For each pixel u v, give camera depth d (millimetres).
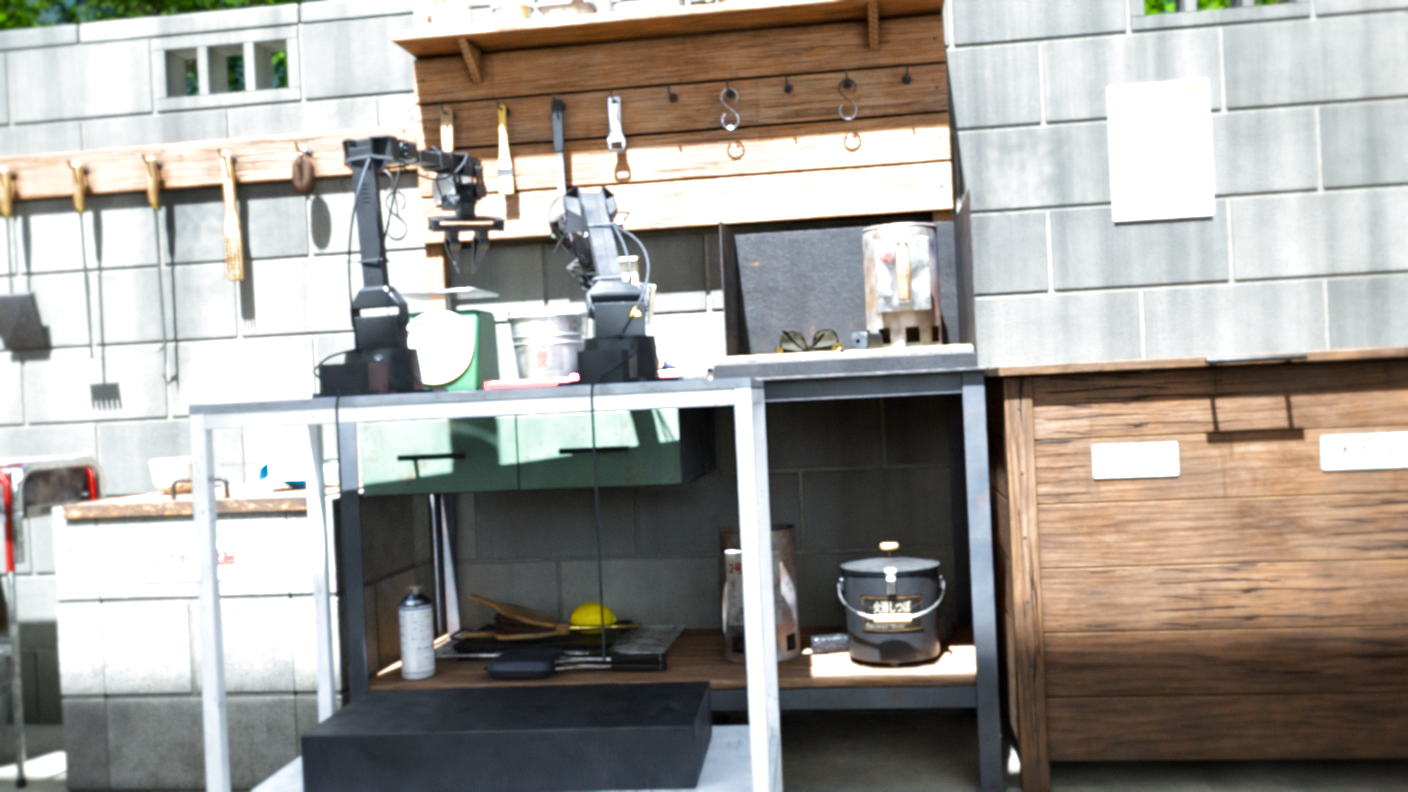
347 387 1969
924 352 2371
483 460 2455
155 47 3158
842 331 2854
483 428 2455
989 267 2889
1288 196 2800
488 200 2967
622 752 1973
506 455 2449
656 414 2408
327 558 2400
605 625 2789
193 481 1946
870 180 2847
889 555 2513
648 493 3002
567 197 2313
